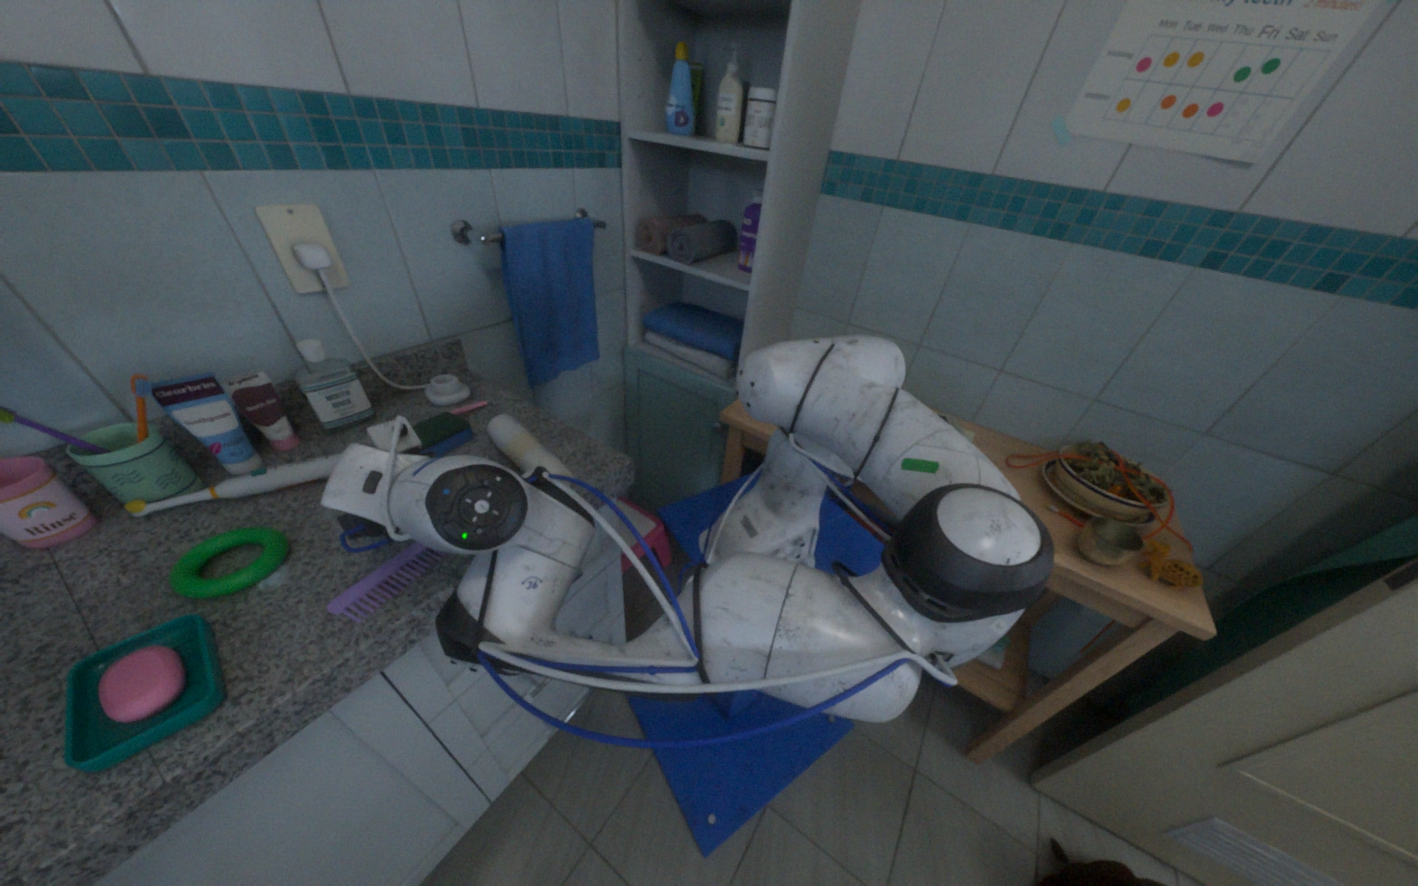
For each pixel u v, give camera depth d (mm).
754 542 697
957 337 1083
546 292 946
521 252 864
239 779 448
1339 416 800
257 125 569
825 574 359
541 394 1158
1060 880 979
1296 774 790
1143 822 1030
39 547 508
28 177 457
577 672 354
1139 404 950
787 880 972
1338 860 836
